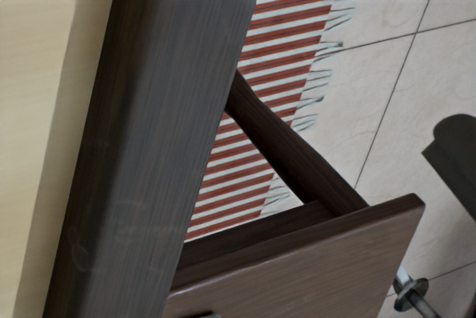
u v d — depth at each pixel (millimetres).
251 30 1602
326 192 1252
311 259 1160
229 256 1106
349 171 1971
